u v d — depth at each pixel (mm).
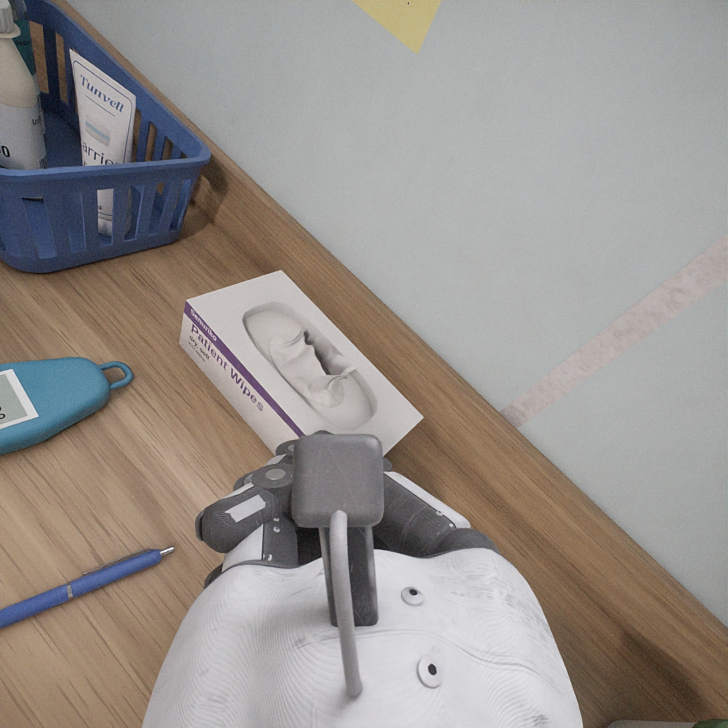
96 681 238
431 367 414
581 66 267
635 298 305
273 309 403
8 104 346
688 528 357
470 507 426
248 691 94
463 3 289
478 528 415
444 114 327
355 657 77
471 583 115
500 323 376
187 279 443
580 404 365
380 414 368
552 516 406
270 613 108
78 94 351
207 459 339
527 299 352
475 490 443
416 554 145
